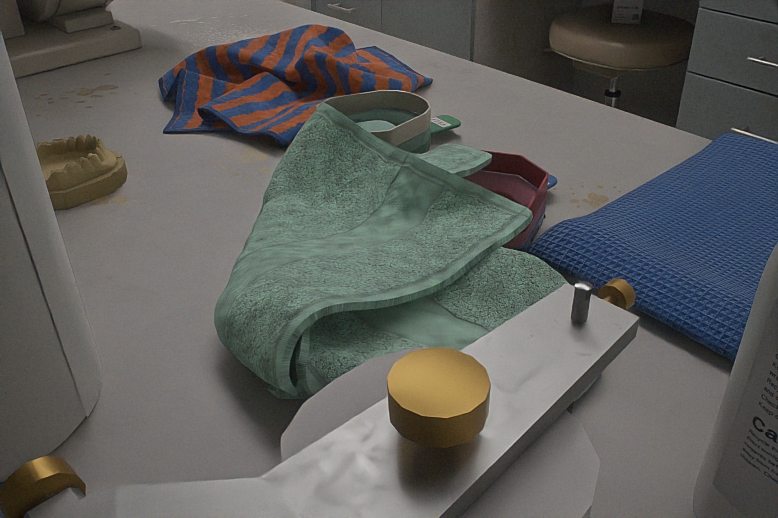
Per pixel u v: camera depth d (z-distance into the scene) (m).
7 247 0.269
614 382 0.342
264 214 0.442
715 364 0.351
